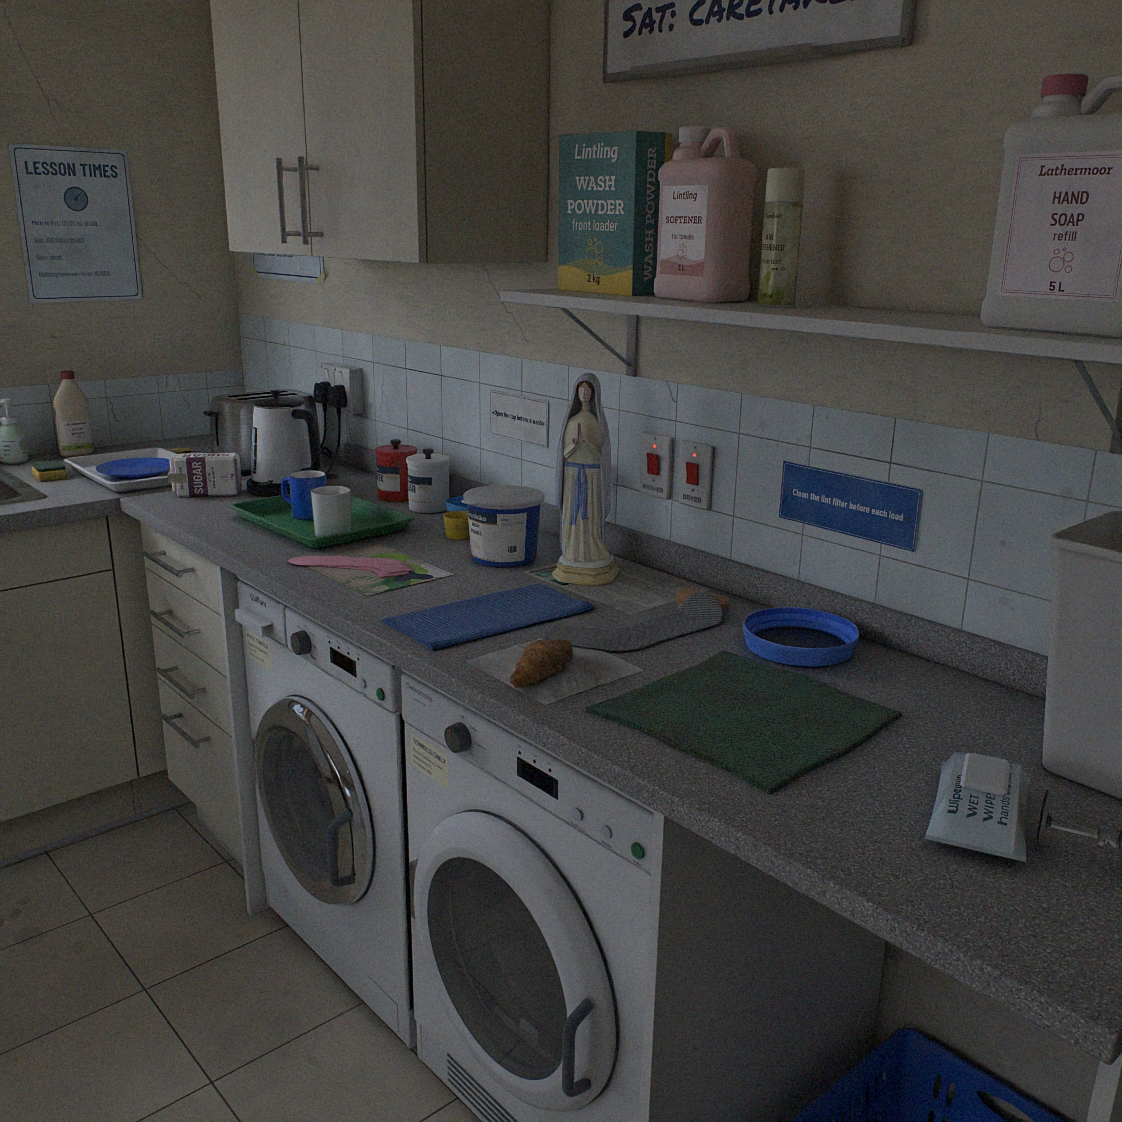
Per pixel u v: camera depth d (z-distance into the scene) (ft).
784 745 4.388
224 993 7.195
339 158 6.747
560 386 7.100
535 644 5.031
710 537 6.341
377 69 6.254
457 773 5.547
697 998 4.711
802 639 5.517
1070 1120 5.279
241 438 8.795
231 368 10.622
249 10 7.240
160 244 9.873
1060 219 3.943
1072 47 4.330
